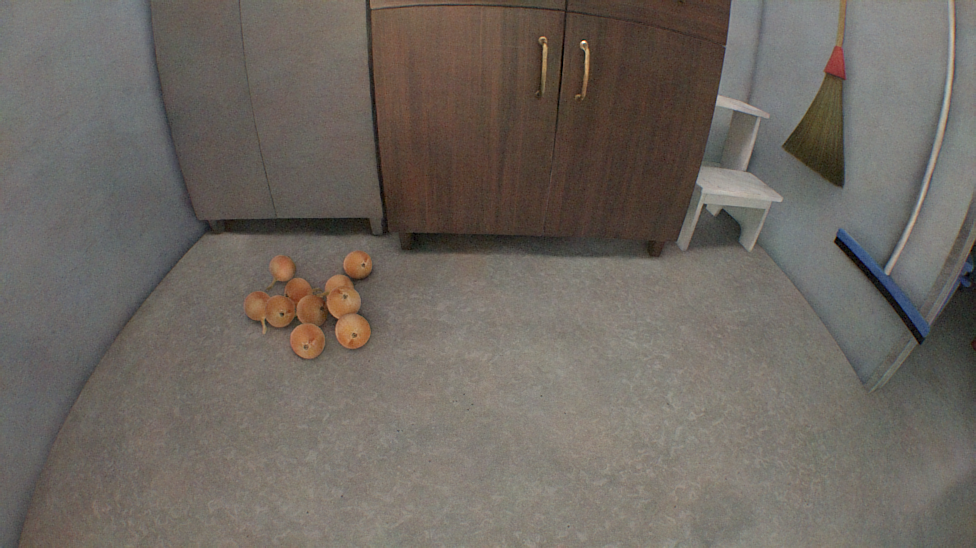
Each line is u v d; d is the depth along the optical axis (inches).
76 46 16.07
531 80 29.62
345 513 18.49
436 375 28.21
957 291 31.73
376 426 24.14
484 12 26.13
